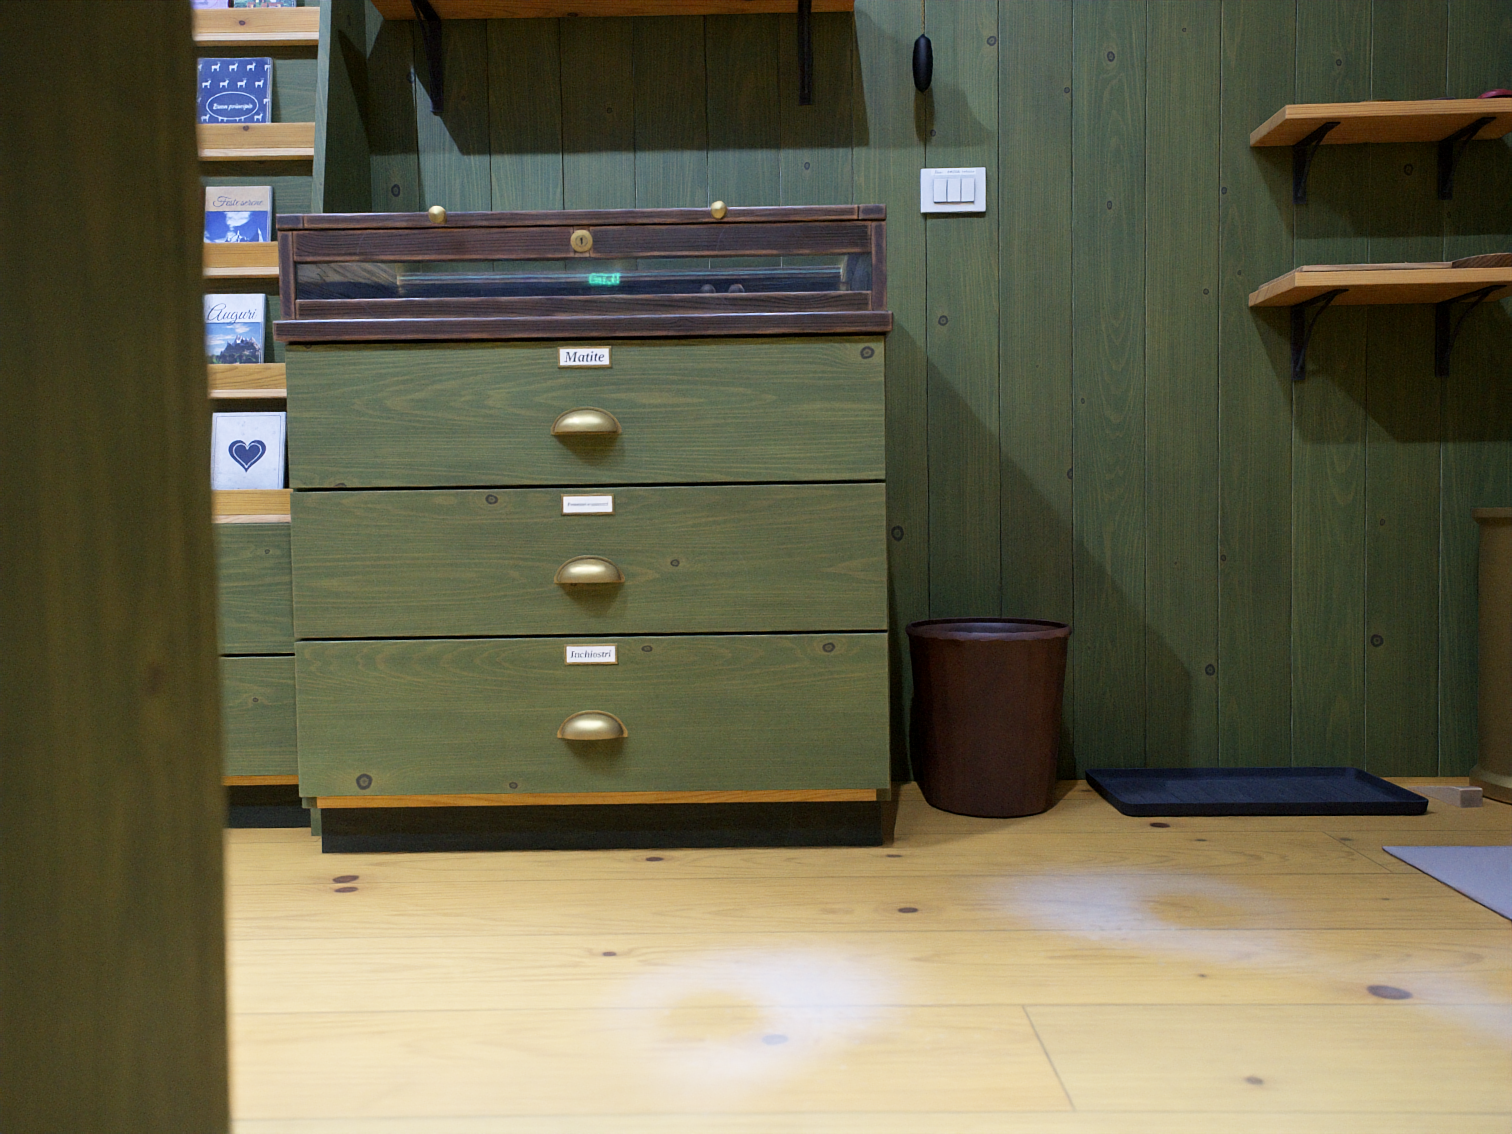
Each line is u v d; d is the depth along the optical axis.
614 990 1.163
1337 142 1.971
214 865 0.432
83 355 0.354
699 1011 1.111
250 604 1.736
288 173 1.844
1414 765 2.026
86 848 0.353
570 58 1.997
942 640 1.775
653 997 1.145
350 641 1.589
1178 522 2.015
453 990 1.171
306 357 1.574
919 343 2.008
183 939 0.408
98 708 0.359
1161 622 2.022
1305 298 1.920
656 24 1.992
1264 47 1.980
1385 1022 1.073
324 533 1.583
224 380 1.765
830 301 1.559
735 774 1.589
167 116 0.406
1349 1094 0.943
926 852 1.615
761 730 1.586
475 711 1.590
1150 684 2.027
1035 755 1.783
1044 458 2.013
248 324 1.800
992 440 2.013
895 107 1.992
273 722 1.743
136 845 0.379
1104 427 2.009
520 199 2.008
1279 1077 0.971
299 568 1.586
